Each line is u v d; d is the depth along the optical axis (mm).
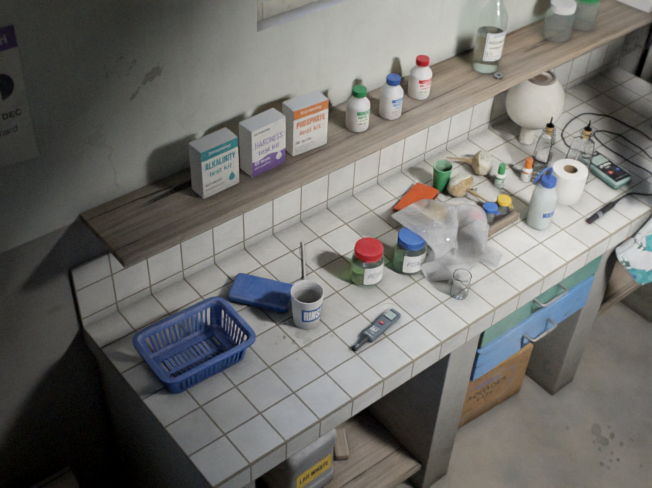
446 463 2913
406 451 2863
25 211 1945
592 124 3024
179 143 2126
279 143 2165
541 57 2648
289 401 2111
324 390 2140
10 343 2137
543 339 3142
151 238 1992
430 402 2633
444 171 2714
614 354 3400
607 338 3459
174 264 2343
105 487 2731
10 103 1769
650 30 3353
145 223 2028
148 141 2060
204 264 2422
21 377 2226
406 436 2837
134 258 1953
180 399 2102
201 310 2220
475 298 2390
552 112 2759
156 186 2127
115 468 2709
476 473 2984
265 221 2488
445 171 2711
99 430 2552
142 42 1894
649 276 2753
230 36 2041
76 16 1757
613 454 3063
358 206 2652
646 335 3479
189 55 1995
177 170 2172
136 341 2117
